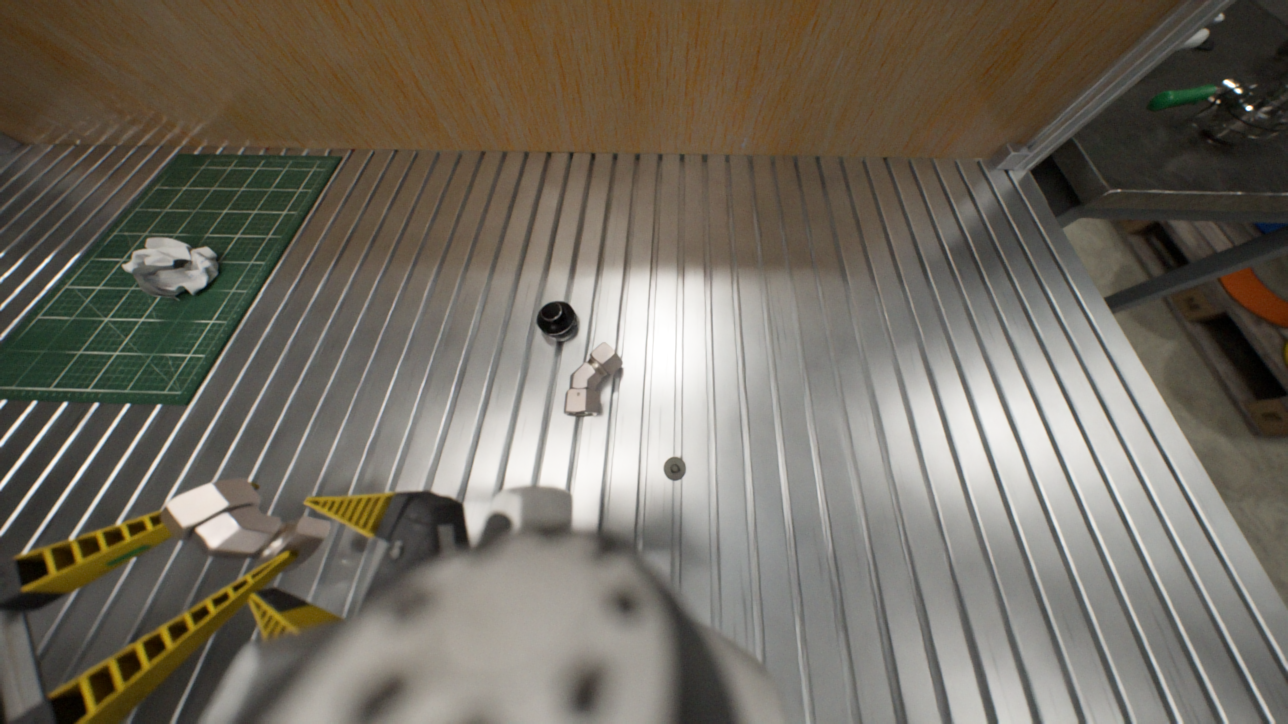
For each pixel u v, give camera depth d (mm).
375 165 500
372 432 338
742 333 382
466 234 444
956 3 337
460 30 370
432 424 341
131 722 253
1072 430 335
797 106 436
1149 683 257
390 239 441
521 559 67
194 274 402
